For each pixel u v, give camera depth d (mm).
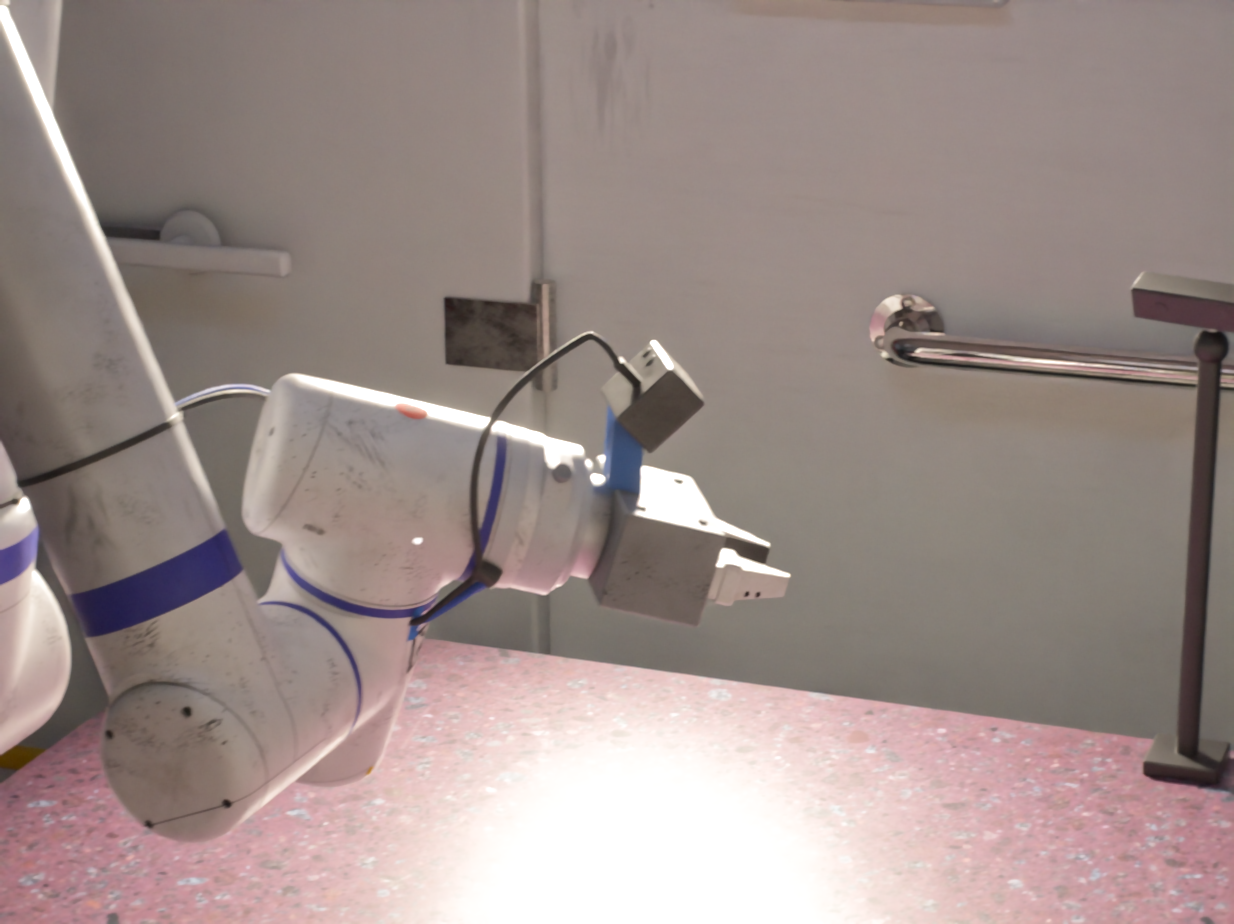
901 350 2683
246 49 2844
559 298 2871
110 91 2910
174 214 2904
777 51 2715
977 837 2112
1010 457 2763
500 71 2760
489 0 2741
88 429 1543
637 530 1666
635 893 2031
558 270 2862
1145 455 2717
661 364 1683
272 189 2883
